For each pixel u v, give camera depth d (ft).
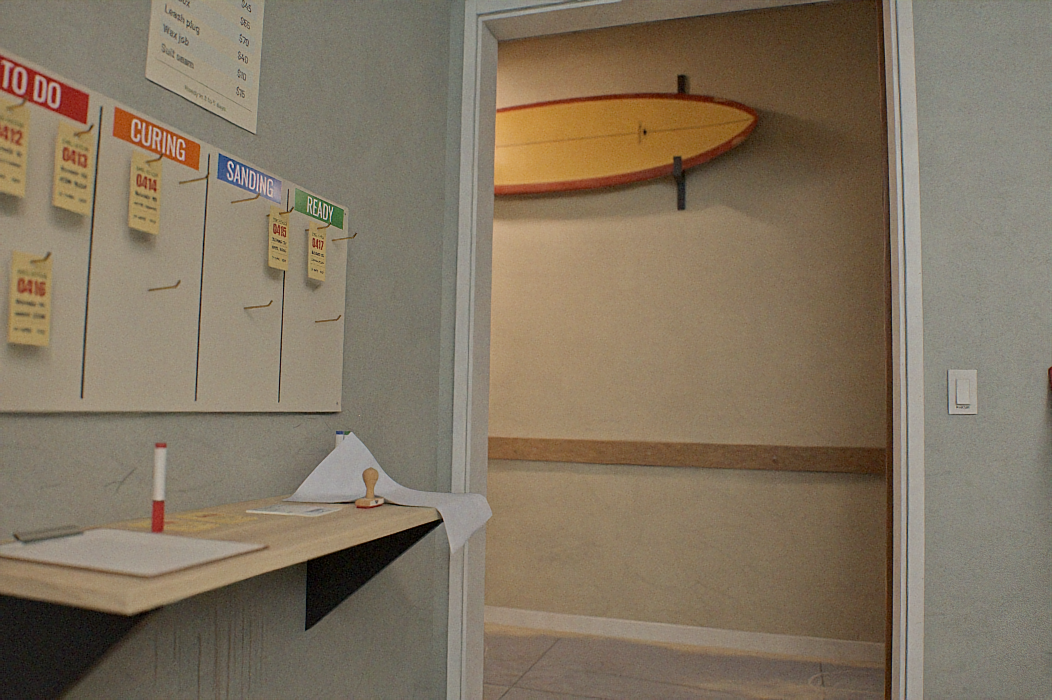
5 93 3.401
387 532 4.400
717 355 12.498
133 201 3.988
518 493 13.359
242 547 3.414
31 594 2.768
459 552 7.801
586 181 12.963
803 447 11.923
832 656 11.590
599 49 13.489
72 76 3.816
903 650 6.532
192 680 4.613
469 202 8.046
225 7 4.887
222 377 4.822
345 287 6.210
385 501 5.131
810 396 12.014
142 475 4.272
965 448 6.505
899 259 6.774
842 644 11.559
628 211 13.122
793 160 12.346
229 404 4.883
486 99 8.337
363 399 6.594
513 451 13.365
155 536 3.608
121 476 4.130
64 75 3.770
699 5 7.783
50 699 3.042
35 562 2.968
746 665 11.257
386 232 6.984
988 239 6.563
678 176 12.379
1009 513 6.362
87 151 3.711
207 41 4.736
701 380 12.548
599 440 12.919
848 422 11.815
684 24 13.053
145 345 4.221
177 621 4.507
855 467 11.670
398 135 7.198
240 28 5.032
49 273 3.515
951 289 6.629
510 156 13.464
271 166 5.390
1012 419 6.408
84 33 3.878
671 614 12.420
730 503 12.268
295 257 5.562
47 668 3.057
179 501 4.542
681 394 12.630
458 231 8.061
